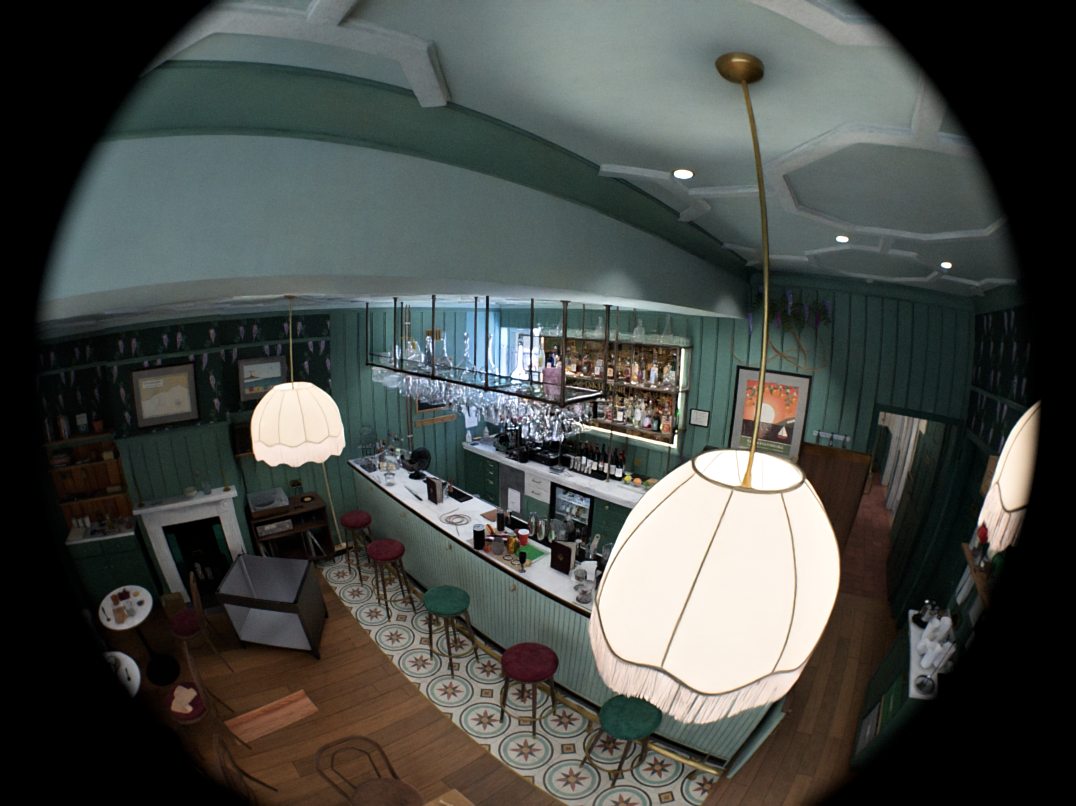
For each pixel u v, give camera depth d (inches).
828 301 111.75
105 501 81.36
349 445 173.05
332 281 39.00
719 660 19.40
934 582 73.38
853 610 106.67
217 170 22.12
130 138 13.91
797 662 19.34
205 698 45.50
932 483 93.04
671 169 49.34
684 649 20.41
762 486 33.91
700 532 22.95
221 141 21.39
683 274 87.41
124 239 16.89
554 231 53.96
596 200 58.80
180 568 92.36
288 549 147.52
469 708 88.08
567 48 23.32
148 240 18.86
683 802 49.88
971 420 70.17
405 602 136.21
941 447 90.38
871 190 35.77
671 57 22.61
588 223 59.25
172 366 97.98
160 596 84.84
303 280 35.28
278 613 107.33
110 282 16.70
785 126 28.95
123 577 75.30
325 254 32.17
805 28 13.22
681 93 28.31
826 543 21.13
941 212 30.36
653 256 75.67
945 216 30.72
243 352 130.63
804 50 15.77
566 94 31.45
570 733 79.56
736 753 61.90
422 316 193.11
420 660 106.26
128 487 84.18
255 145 24.08
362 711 79.43
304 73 21.59
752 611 19.29
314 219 30.56
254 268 27.34
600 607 28.07
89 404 76.30
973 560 41.98
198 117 18.25
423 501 138.50
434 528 122.80
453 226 42.03
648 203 65.77
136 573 80.81
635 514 30.21
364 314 170.07
